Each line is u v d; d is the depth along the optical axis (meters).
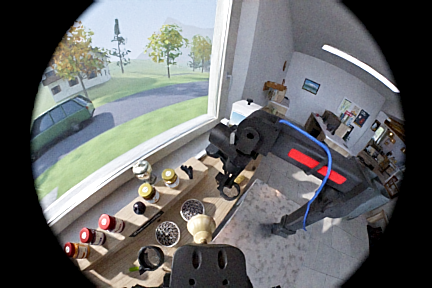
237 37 0.540
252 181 1.426
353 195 0.073
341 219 0.789
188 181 0.477
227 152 0.225
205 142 0.786
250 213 0.407
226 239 0.315
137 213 0.284
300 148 0.125
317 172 0.120
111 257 0.155
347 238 0.516
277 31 0.685
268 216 0.394
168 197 0.398
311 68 2.205
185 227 0.361
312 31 0.860
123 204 0.347
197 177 0.503
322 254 0.508
